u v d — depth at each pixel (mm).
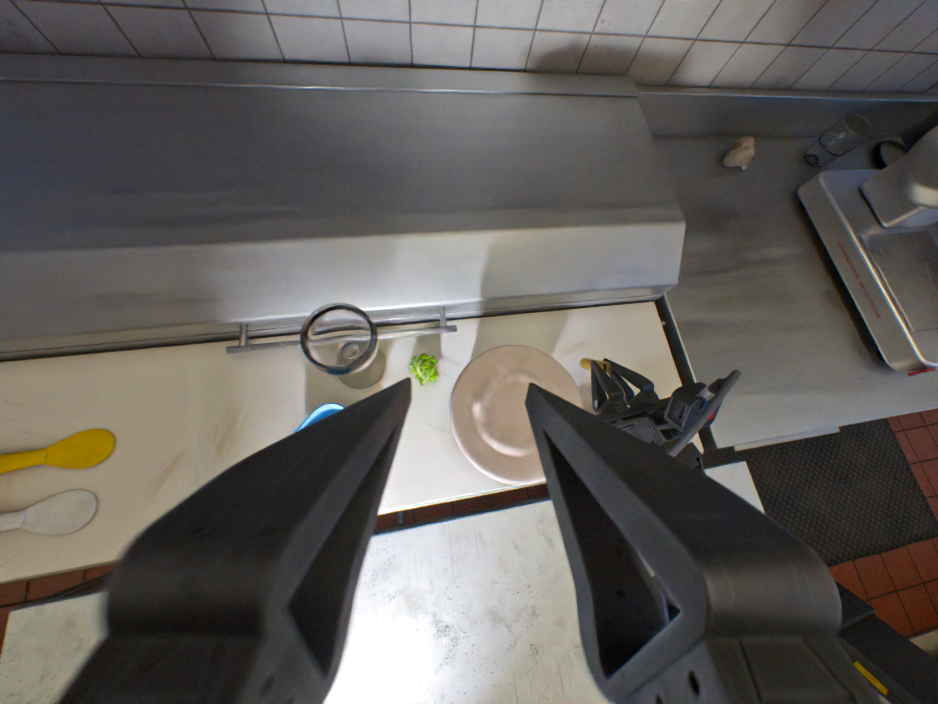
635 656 58
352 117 538
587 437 78
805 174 819
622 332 616
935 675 217
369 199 495
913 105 819
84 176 446
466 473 506
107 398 473
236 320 474
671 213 566
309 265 471
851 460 1591
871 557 1468
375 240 478
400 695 428
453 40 563
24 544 413
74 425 458
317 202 481
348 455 64
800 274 717
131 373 487
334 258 474
